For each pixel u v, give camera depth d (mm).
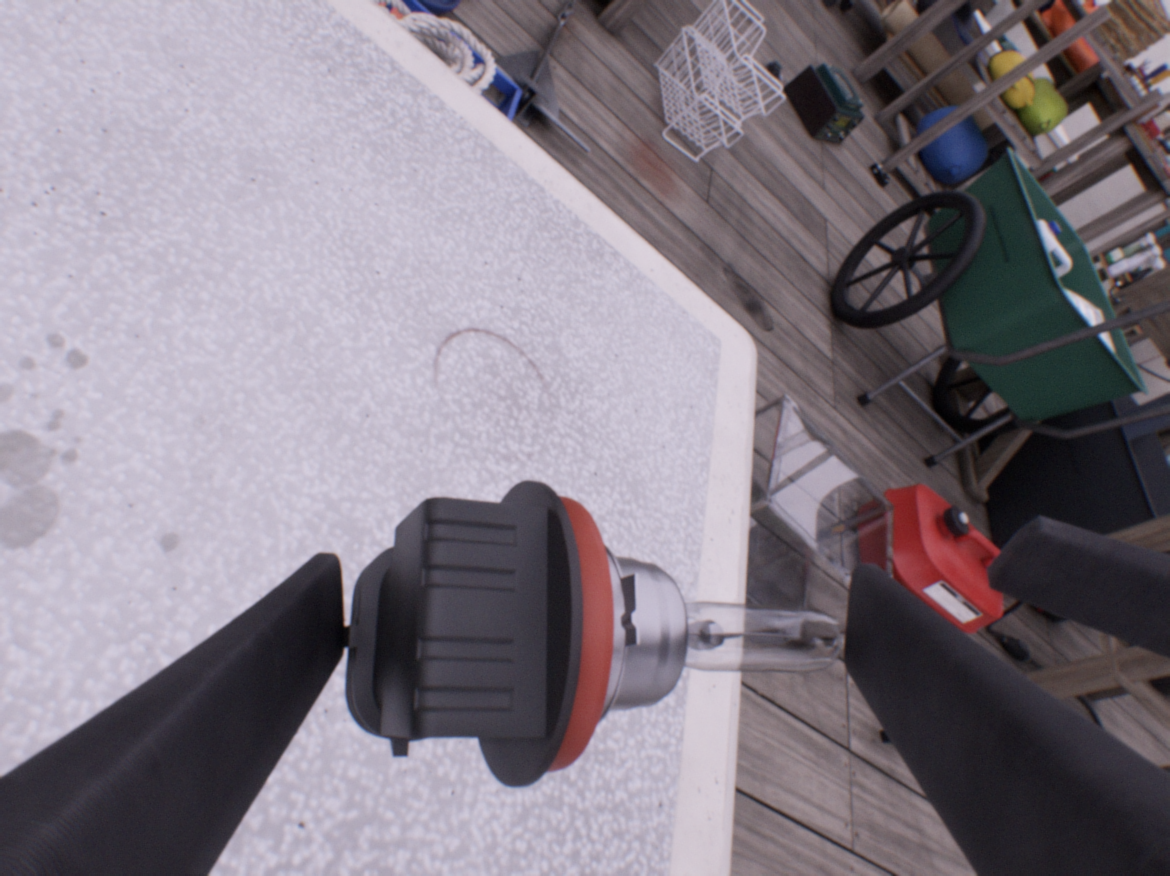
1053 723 60
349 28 547
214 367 370
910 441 2447
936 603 1851
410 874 328
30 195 347
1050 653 2457
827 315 2447
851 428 2208
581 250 613
